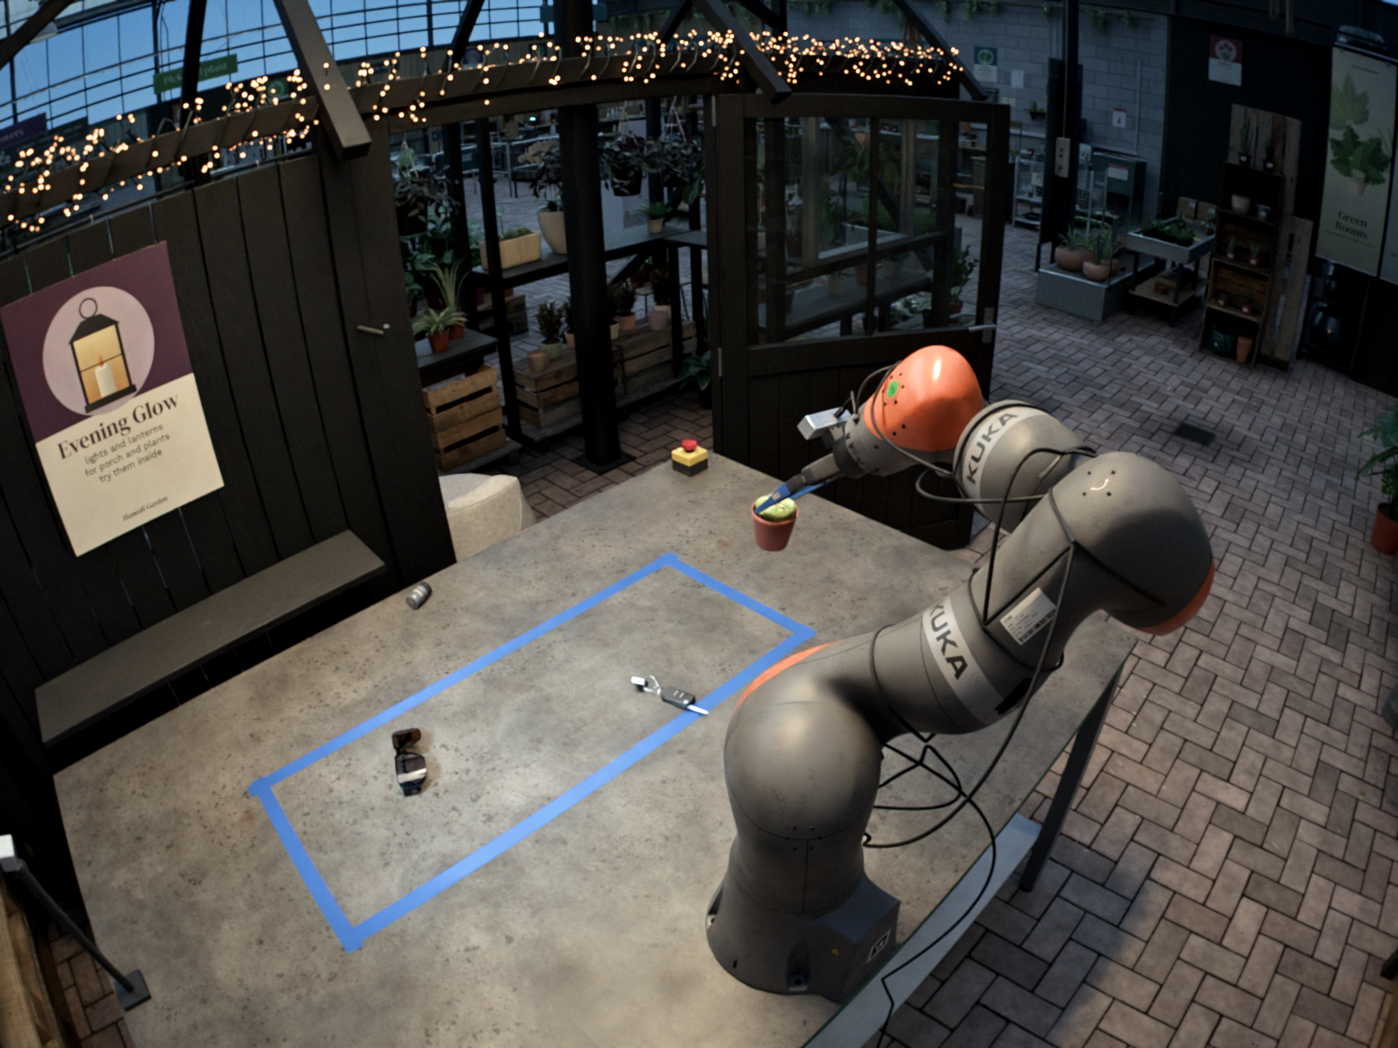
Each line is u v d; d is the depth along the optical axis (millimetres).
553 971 995
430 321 3832
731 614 1692
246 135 1389
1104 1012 1652
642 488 2148
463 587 1782
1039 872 1955
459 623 1671
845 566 1830
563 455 4340
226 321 1544
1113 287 6366
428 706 1454
